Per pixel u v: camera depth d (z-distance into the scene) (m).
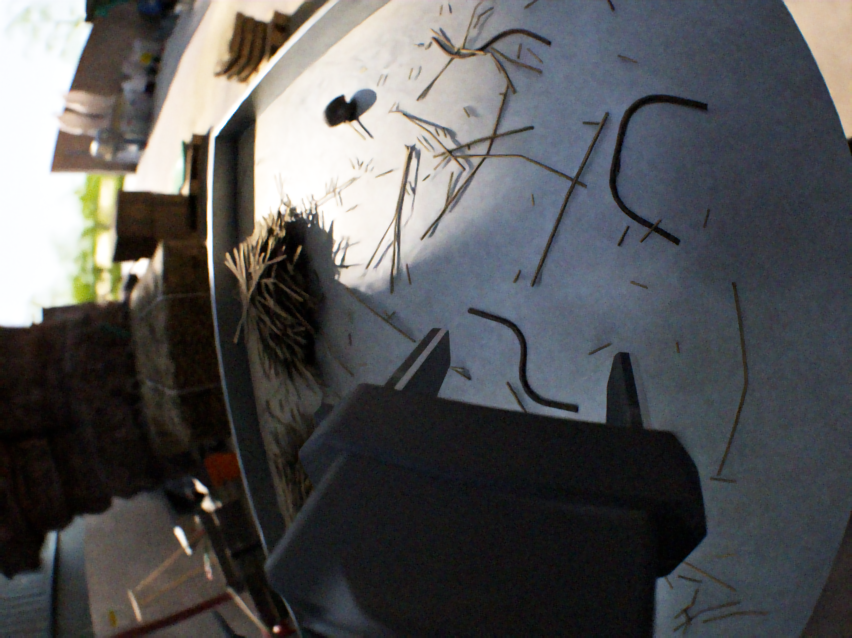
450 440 0.089
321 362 0.392
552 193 0.222
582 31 0.189
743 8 0.119
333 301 0.368
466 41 0.243
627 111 0.181
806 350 0.136
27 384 2.225
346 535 0.069
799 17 0.434
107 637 1.512
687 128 0.164
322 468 0.101
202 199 2.881
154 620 1.974
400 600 0.056
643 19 0.162
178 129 3.726
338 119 0.324
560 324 0.229
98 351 2.617
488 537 0.068
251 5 2.323
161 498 4.588
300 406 0.432
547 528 0.068
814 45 0.437
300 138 0.389
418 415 0.097
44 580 1.996
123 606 2.000
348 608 0.052
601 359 0.214
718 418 0.171
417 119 0.281
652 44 0.164
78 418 2.432
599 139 0.198
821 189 0.120
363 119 0.321
